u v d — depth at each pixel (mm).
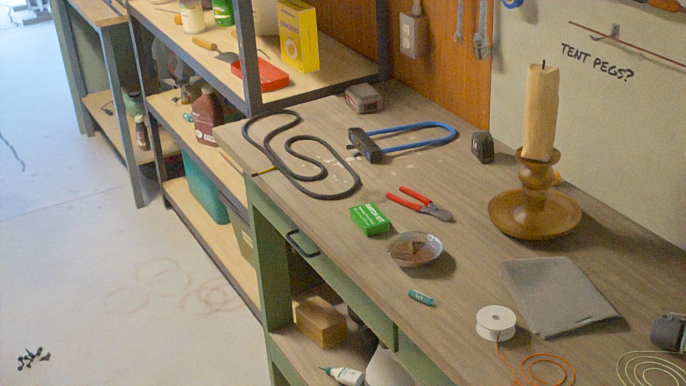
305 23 2447
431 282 1628
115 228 3581
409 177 1985
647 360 1409
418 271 1661
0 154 4248
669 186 1668
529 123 1652
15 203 3811
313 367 2400
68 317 3070
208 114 2958
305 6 2456
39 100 4817
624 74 1688
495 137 2142
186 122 3218
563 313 1506
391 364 2035
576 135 1868
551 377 1387
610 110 1752
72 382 2771
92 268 3332
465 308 1554
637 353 1425
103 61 4290
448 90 2272
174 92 3475
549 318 1504
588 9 1724
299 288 2901
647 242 1704
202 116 2981
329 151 2120
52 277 3294
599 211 1813
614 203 1822
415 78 2405
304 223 1855
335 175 2012
